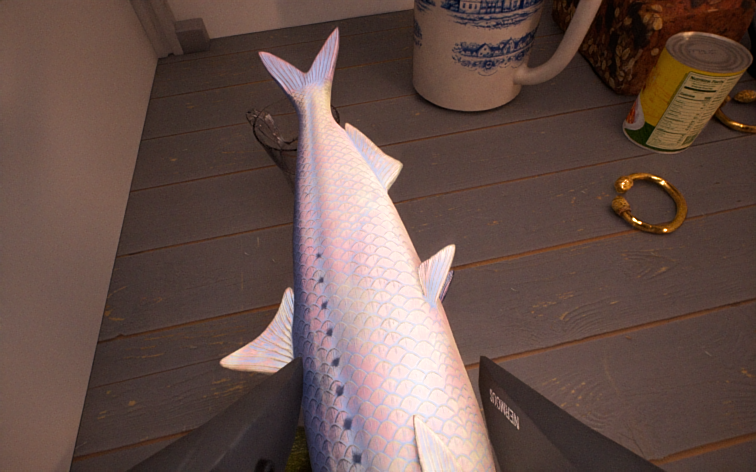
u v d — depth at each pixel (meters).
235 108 0.552
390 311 0.115
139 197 0.459
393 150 0.487
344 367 0.113
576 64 0.579
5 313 0.267
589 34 0.560
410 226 0.416
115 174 0.440
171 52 0.645
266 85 0.582
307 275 0.131
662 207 0.417
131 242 0.420
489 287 0.370
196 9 0.633
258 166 0.481
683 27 0.452
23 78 0.328
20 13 0.339
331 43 0.180
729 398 0.305
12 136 0.304
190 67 0.621
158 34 0.618
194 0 0.623
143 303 0.376
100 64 0.455
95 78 0.439
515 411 0.092
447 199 0.436
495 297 0.364
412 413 0.103
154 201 0.454
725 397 0.305
